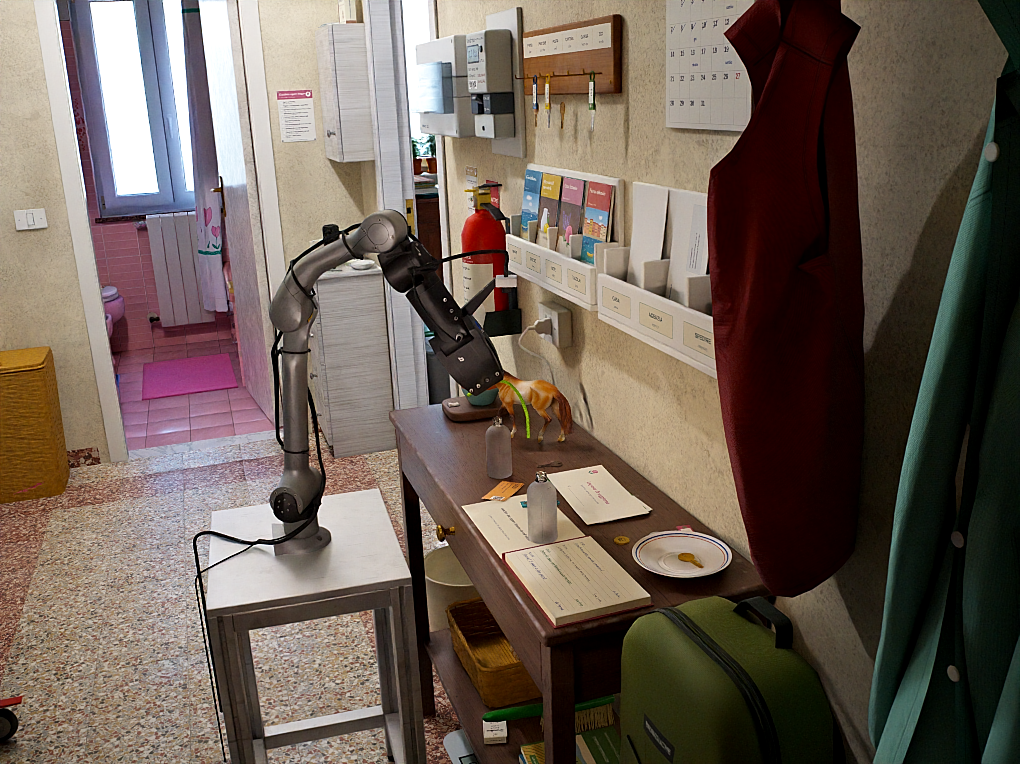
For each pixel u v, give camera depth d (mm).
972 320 709
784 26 1015
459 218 2705
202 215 5707
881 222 1047
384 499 3625
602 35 1621
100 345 3960
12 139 3651
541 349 2186
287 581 1648
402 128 3669
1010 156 667
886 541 1111
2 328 3826
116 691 2490
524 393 1887
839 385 1056
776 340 1026
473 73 2151
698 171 1411
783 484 1058
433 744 2245
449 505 1671
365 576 1655
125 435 4159
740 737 981
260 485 3803
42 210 3747
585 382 1955
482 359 1593
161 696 2464
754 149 996
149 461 4105
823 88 938
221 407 4792
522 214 2087
